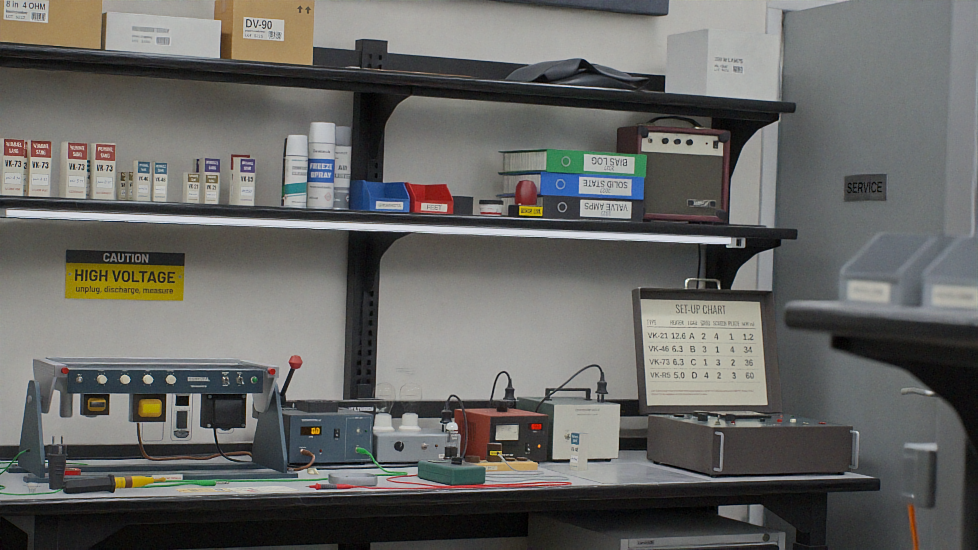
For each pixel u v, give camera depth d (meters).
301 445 4.653
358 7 5.049
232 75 4.592
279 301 4.977
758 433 4.774
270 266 4.964
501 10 5.230
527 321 5.291
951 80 2.207
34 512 3.925
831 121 5.353
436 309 5.171
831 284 5.329
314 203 4.678
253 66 4.549
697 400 5.137
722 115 5.192
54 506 3.942
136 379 4.286
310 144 4.687
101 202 4.370
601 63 5.369
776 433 4.796
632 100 5.005
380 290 5.099
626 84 5.001
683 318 5.165
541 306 5.309
